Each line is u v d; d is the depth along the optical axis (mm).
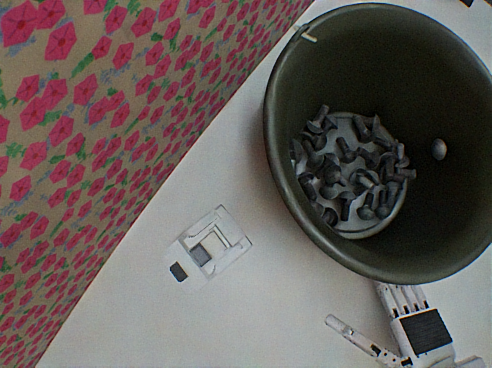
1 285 292
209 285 557
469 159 426
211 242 569
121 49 259
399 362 397
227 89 563
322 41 394
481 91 386
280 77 366
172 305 550
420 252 378
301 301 555
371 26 403
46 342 510
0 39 151
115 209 462
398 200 583
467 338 543
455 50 389
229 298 554
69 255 410
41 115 223
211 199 581
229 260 535
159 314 547
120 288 553
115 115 317
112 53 253
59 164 280
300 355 539
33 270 341
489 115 384
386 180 568
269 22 518
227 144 597
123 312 546
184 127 504
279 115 366
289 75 377
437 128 488
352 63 473
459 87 414
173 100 412
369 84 524
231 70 519
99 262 531
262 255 567
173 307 550
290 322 549
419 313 447
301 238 572
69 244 392
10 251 279
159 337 541
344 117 604
